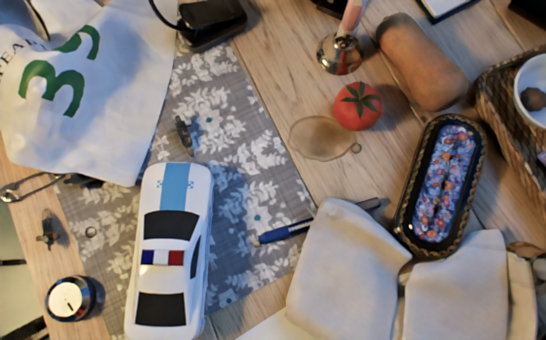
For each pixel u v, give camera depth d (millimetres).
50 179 534
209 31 560
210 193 492
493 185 530
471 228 517
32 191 528
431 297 479
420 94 518
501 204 524
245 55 575
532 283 463
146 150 537
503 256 489
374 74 567
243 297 500
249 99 558
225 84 563
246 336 489
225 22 561
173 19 583
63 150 528
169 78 564
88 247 514
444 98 506
